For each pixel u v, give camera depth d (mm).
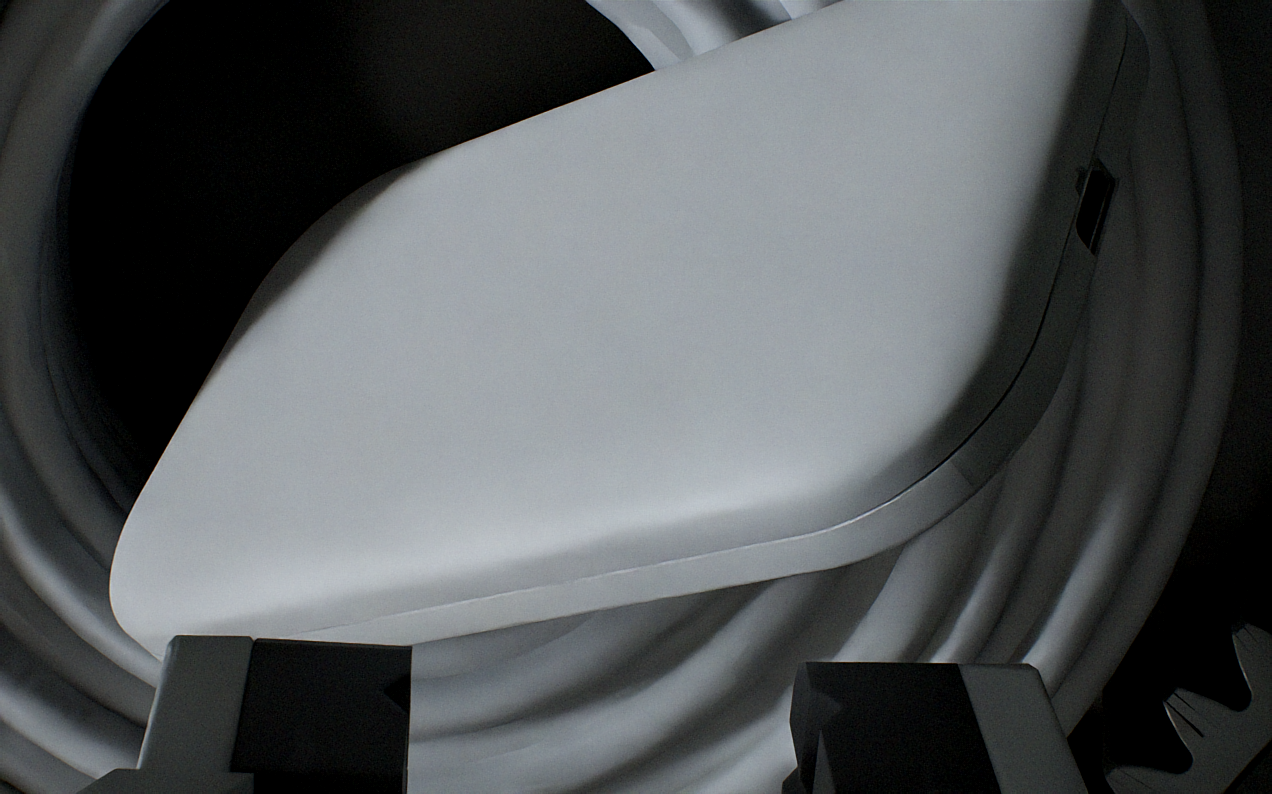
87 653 229
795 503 164
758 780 232
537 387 190
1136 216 227
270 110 272
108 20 219
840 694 143
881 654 230
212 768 131
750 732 233
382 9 271
